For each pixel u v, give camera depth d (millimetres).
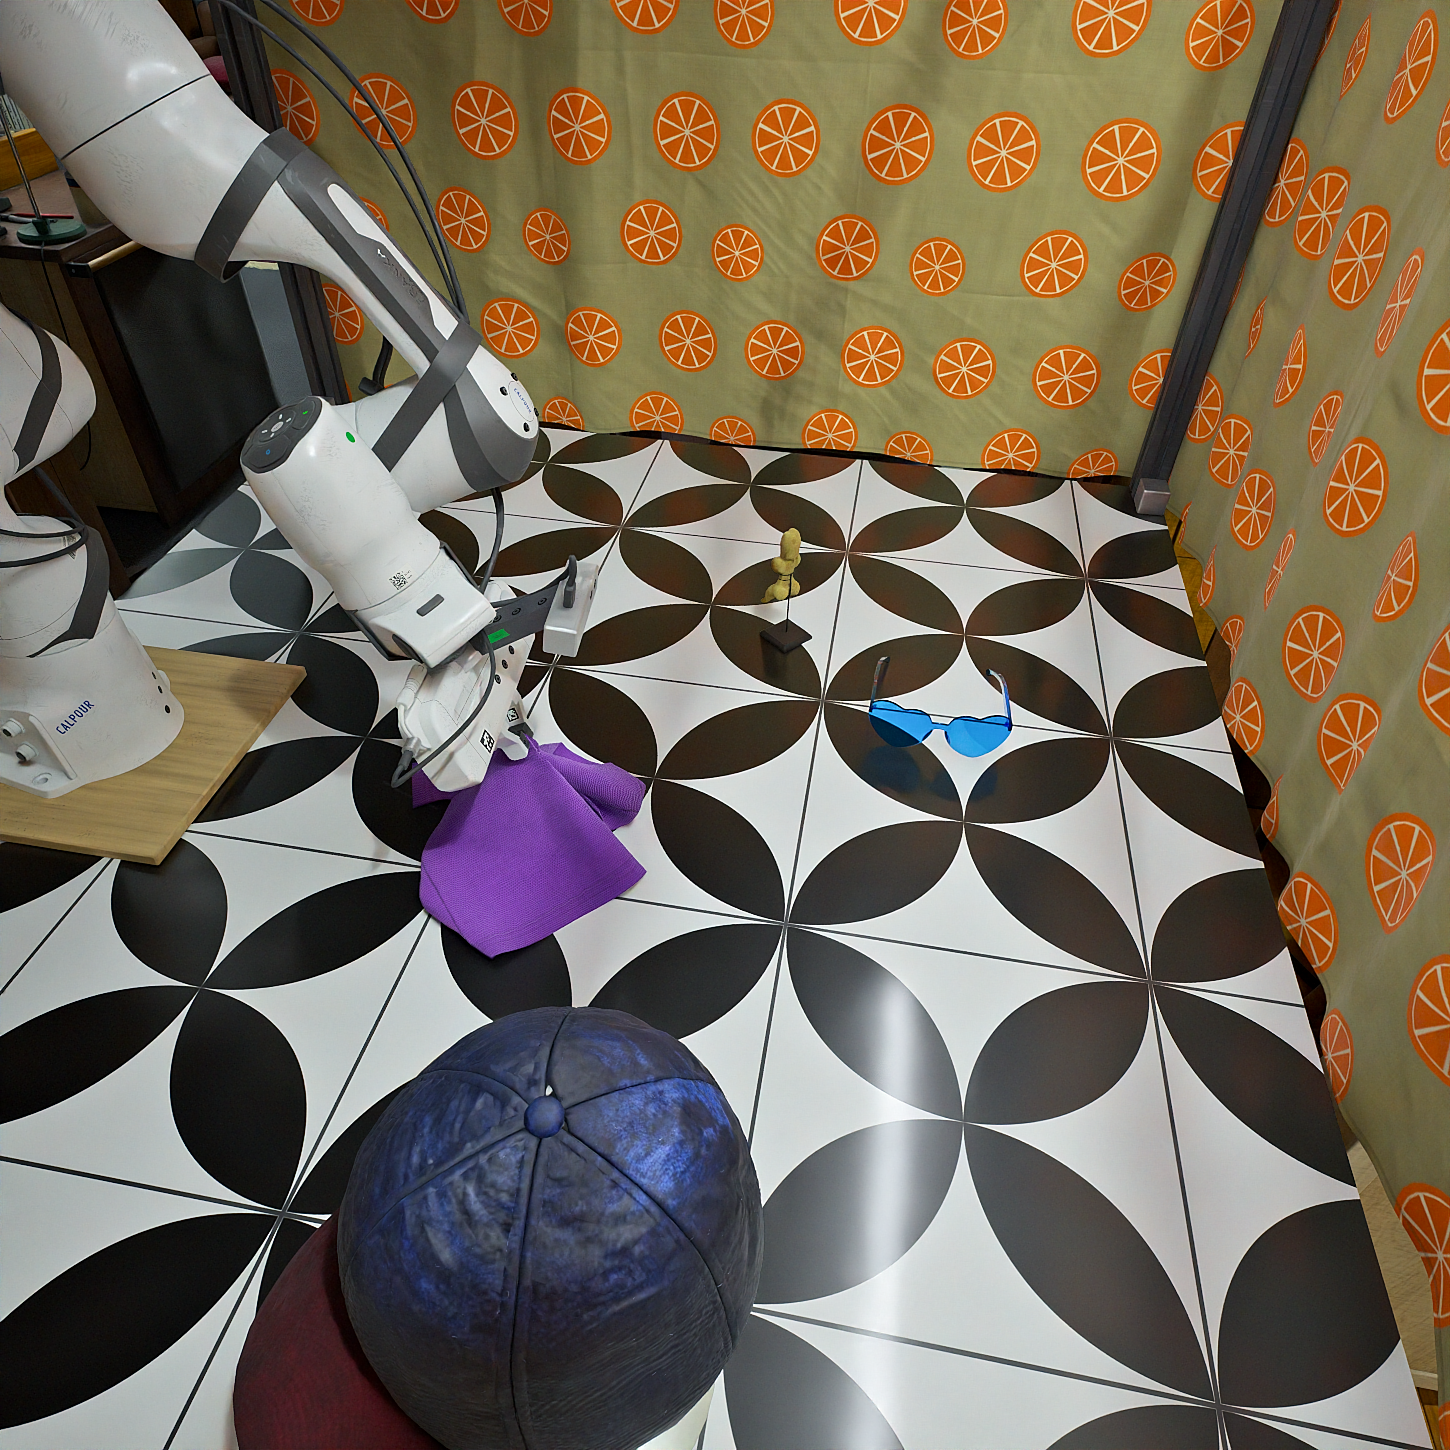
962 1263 688
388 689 1124
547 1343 389
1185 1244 700
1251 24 1150
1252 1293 678
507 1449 417
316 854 945
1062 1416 623
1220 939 892
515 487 1465
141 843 933
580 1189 406
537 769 892
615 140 1333
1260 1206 720
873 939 885
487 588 860
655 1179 417
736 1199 445
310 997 832
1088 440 1478
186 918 889
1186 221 1288
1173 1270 687
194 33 5702
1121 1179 732
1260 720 1044
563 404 1597
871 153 1297
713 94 1283
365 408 764
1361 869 808
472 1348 387
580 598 769
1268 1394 635
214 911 895
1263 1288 680
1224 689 1997
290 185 651
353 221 680
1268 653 1026
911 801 1010
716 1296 435
